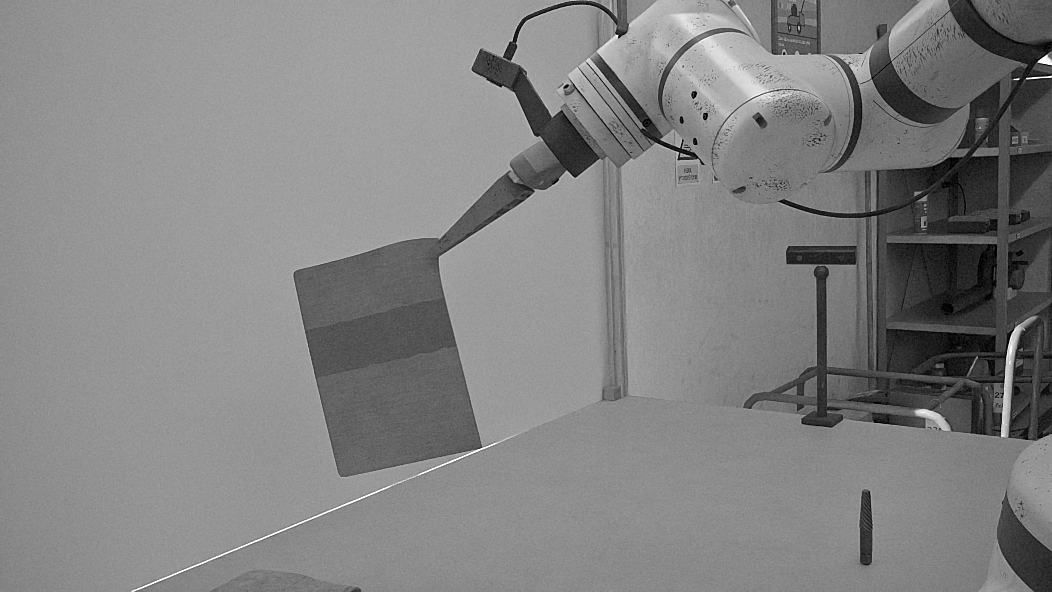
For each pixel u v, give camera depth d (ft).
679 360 10.345
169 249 4.345
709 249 10.762
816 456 5.721
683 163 10.212
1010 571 1.729
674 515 4.888
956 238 14.287
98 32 4.043
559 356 6.794
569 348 6.889
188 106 4.393
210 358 4.538
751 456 5.773
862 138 2.794
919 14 2.590
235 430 4.665
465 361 5.994
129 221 4.187
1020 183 17.284
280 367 4.864
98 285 4.088
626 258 9.449
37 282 3.884
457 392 3.301
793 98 2.588
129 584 4.256
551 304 6.693
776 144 2.639
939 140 2.899
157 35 4.257
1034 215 17.219
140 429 4.268
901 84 2.675
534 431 6.497
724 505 4.996
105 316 4.118
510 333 6.341
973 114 17.582
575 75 3.067
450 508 5.121
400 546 4.641
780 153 2.663
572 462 5.804
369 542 4.707
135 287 4.222
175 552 4.431
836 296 13.765
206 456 4.542
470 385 6.041
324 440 5.113
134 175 4.197
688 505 5.018
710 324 10.855
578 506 5.071
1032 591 1.671
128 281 4.195
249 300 4.699
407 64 5.490
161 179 4.300
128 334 4.205
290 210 4.874
